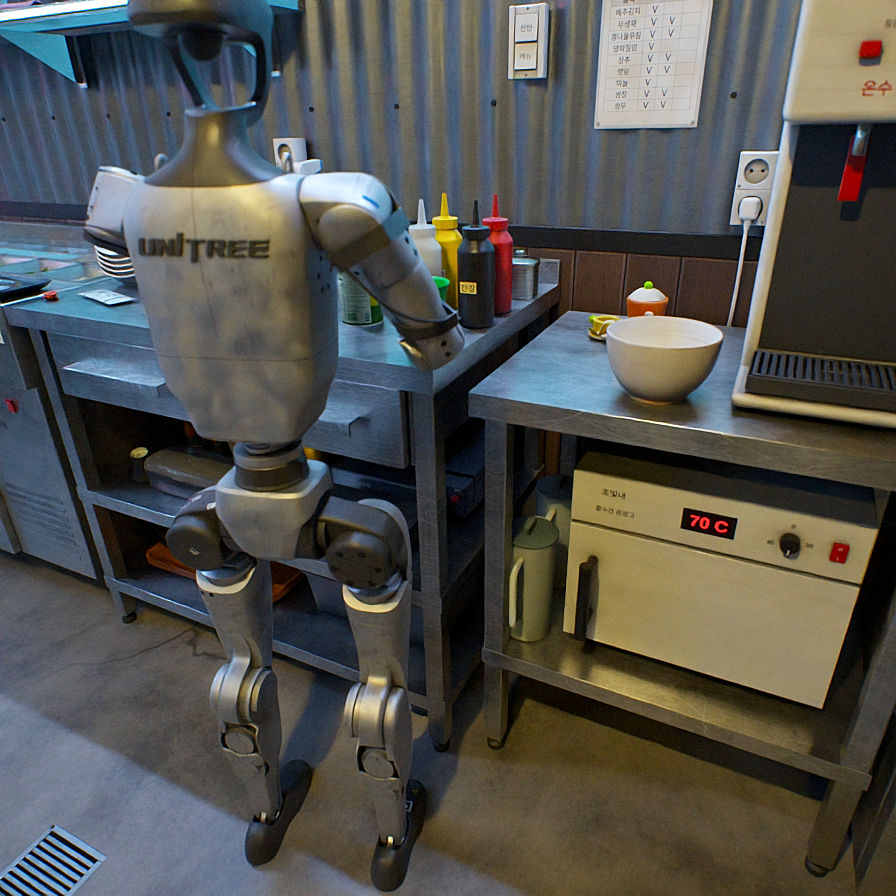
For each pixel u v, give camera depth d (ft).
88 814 4.169
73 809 4.202
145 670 5.258
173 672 5.232
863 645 4.492
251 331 2.326
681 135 4.031
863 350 3.048
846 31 2.352
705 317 4.397
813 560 3.241
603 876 3.760
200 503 2.975
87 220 2.426
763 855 3.846
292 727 4.732
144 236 2.247
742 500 3.291
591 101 4.211
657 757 4.445
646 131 4.108
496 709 4.343
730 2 3.697
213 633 5.621
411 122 4.784
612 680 3.897
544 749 4.521
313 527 2.795
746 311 4.270
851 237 2.891
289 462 2.729
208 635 5.601
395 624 3.117
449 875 3.784
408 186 4.972
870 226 2.845
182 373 2.476
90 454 5.097
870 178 2.778
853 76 2.394
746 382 2.966
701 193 4.152
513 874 3.781
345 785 4.311
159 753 4.562
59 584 6.270
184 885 3.768
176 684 5.119
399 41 4.556
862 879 3.480
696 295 4.365
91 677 5.204
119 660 5.363
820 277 3.005
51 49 5.612
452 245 3.939
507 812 4.118
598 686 3.864
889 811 3.261
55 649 5.492
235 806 4.196
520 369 3.617
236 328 2.331
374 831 4.028
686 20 3.770
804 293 3.060
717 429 2.882
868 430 2.839
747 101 3.841
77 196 6.562
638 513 3.563
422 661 4.605
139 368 4.161
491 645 4.121
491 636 4.089
